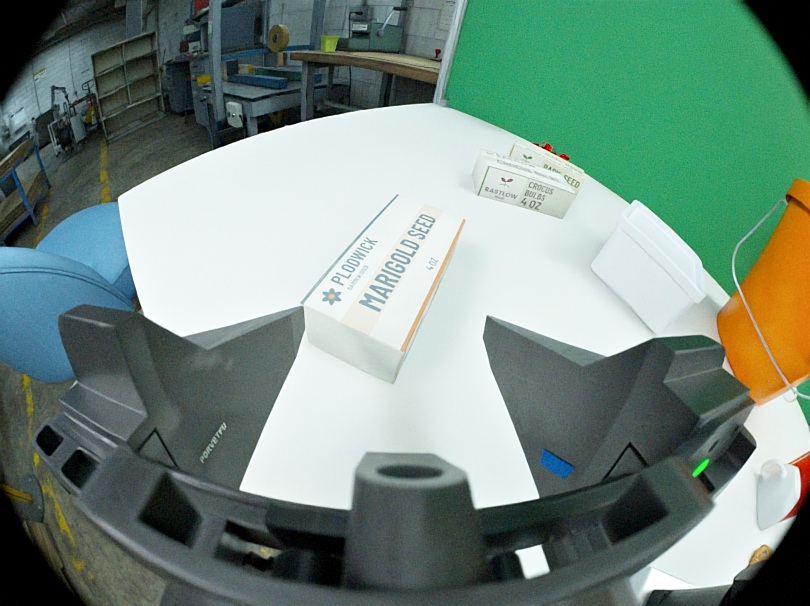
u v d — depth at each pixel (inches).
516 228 11.12
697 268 8.04
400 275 6.07
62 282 9.89
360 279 5.82
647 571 2.77
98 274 14.07
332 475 4.66
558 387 2.55
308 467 4.66
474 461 5.25
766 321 6.08
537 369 2.93
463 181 12.99
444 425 5.70
